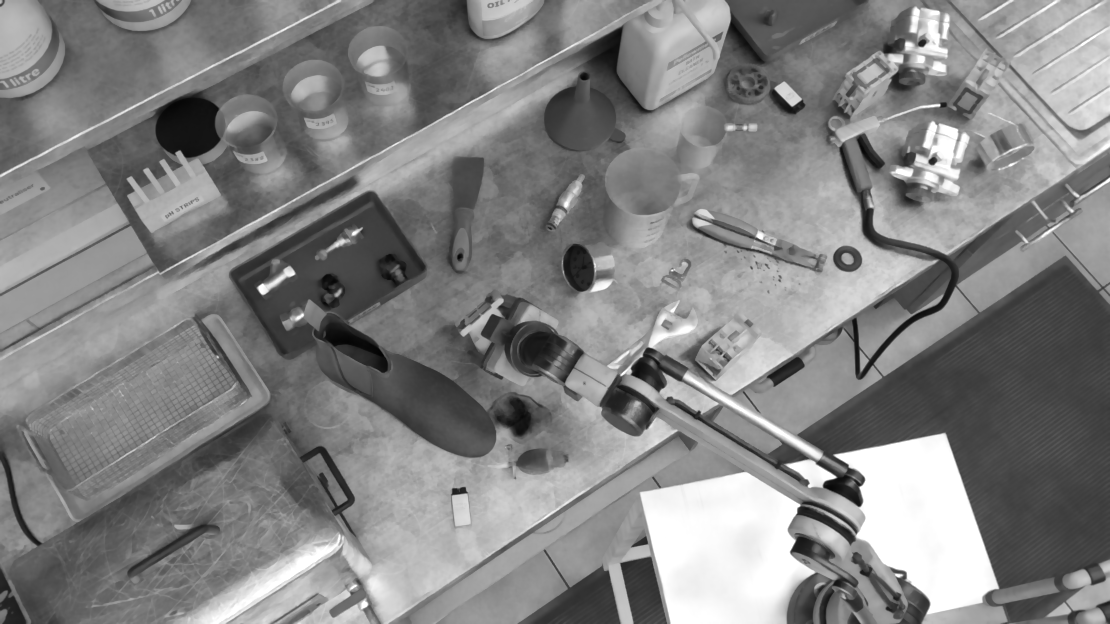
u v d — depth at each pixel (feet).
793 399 8.256
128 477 5.014
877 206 5.639
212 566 3.995
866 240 5.569
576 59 5.822
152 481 4.110
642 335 5.364
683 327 5.334
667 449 7.679
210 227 4.028
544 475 5.105
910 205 5.644
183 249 3.994
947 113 5.843
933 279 7.571
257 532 4.041
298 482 4.114
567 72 5.889
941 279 7.495
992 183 5.697
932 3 6.090
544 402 5.232
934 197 5.663
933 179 5.484
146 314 5.358
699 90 5.870
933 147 5.450
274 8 3.131
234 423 5.099
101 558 3.998
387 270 5.325
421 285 5.438
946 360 8.376
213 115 4.103
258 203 4.066
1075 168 5.738
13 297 4.528
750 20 6.019
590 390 3.973
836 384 8.305
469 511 4.992
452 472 5.103
